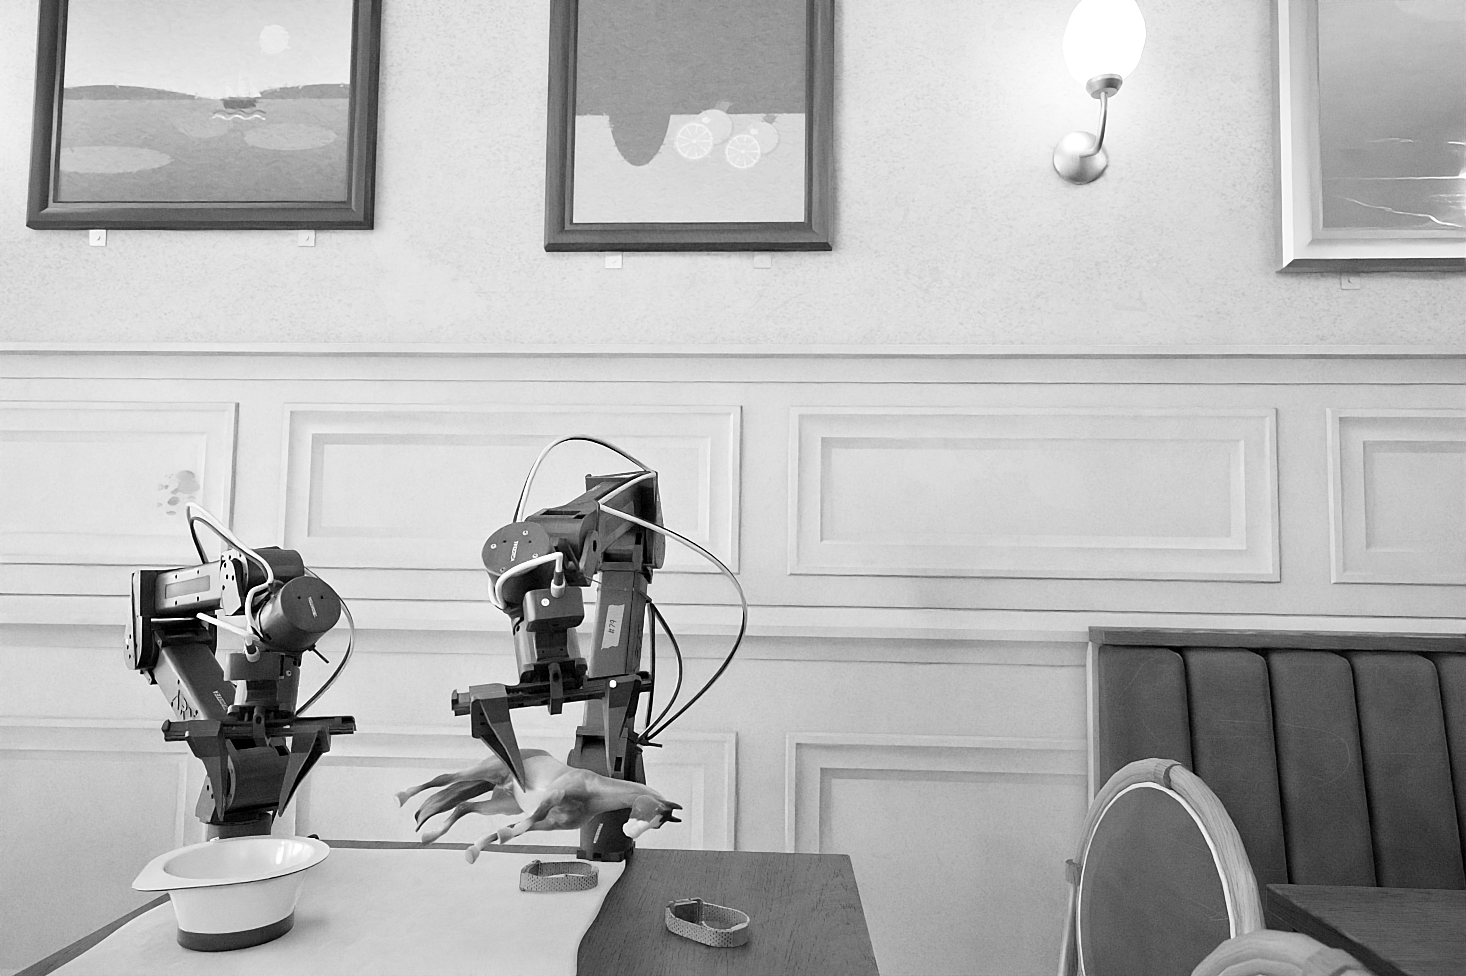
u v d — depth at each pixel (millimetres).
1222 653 1544
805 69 1729
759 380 1694
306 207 1756
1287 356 1633
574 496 1707
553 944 872
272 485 1731
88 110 1794
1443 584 1611
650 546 1190
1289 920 1034
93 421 1755
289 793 954
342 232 1764
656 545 1198
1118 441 1658
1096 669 1602
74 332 1777
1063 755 1624
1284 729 1508
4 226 1798
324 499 1730
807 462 1682
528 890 1016
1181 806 995
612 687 847
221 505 1728
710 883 1048
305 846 943
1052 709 1633
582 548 954
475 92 1769
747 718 1659
